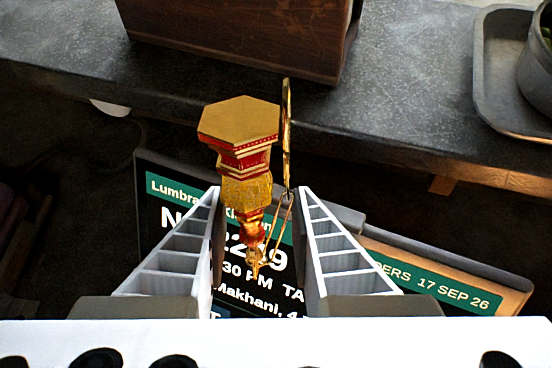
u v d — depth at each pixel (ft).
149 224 1.035
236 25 0.925
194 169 0.913
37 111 1.828
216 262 0.440
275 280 0.976
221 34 0.960
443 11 1.108
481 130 0.904
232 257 0.990
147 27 1.020
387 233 0.828
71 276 1.441
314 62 0.936
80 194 1.608
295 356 0.232
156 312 0.301
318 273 0.365
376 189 1.593
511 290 0.776
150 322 0.253
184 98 0.973
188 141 1.728
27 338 0.240
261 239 0.514
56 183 1.636
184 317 0.297
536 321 0.259
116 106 1.388
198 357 0.230
